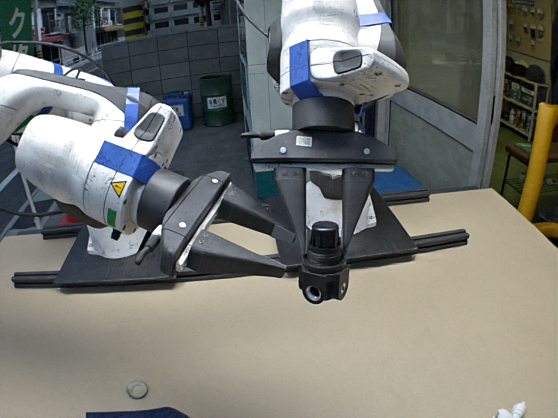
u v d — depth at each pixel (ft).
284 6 1.184
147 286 2.409
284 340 1.983
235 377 1.762
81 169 1.023
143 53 14.118
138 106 1.364
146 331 2.042
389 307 2.151
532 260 2.369
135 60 14.192
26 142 1.030
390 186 5.219
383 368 1.754
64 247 2.831
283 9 1.190
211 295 2.330
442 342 1.853
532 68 11.328
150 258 2.493
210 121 14.523
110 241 2.453
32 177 1.060
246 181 9.974
